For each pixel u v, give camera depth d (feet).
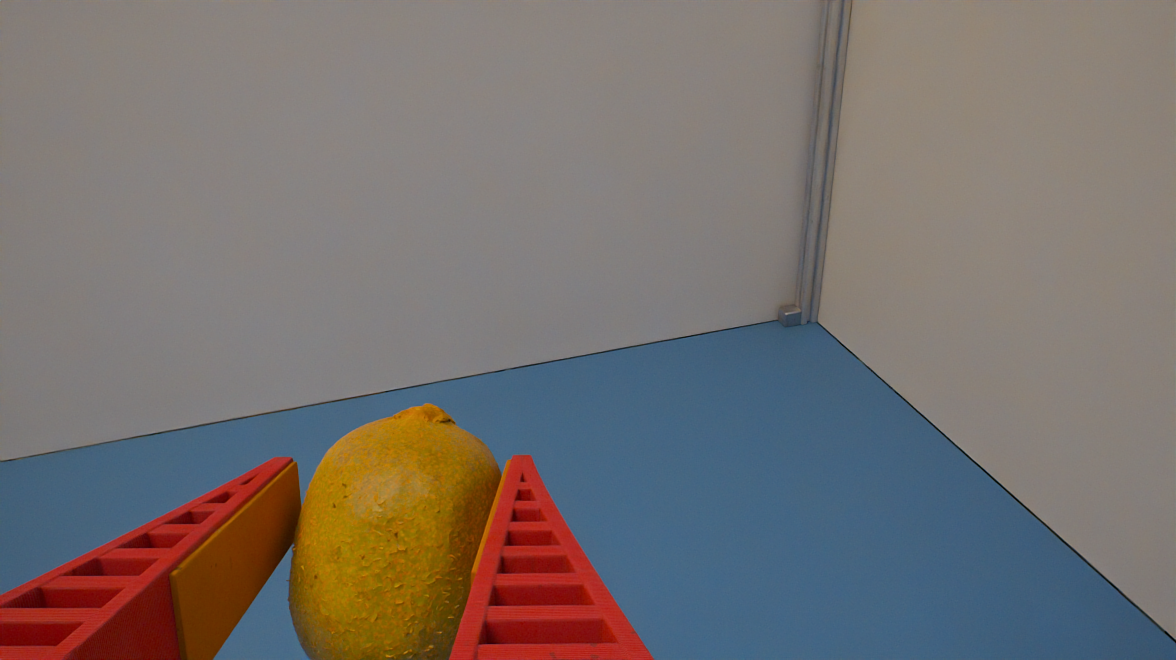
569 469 2.394
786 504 2.241
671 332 3.000
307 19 2.191
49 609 0.372
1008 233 2.098
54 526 2.236
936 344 2.450
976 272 2.235
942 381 2.452
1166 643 1.813
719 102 2.646
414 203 2.505
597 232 2.730
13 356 2.359
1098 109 1.782
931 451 2.419
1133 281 1.773
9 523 2.250
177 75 2.160
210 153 2.271
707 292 2.967
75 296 2.336
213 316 2.480
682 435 2.519
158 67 2.138
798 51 2.646
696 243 2.860
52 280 2.298
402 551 0.503
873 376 2.769
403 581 0.503
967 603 1.930
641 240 2.792
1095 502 1.974
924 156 2.357
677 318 2.980
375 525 0.502
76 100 2.116
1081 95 1.817
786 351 2.921
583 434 2.536
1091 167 1.825
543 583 0.396
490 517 0.483
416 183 2.479
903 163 2.452
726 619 1.911
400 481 0.512
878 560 2.056
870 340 2.778
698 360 2.885
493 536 0.448
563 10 2.375
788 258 3.003
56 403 2.458
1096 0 1.739
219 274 2.429
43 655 0.335
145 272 2.363
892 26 2.391
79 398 2.472
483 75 2.392
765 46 2.605
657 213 2.763
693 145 2.688
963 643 1.833
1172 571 1.798
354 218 2.472
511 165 2.540
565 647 0.340
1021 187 2.031
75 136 2.153
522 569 0.428
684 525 2.183
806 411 2.608
